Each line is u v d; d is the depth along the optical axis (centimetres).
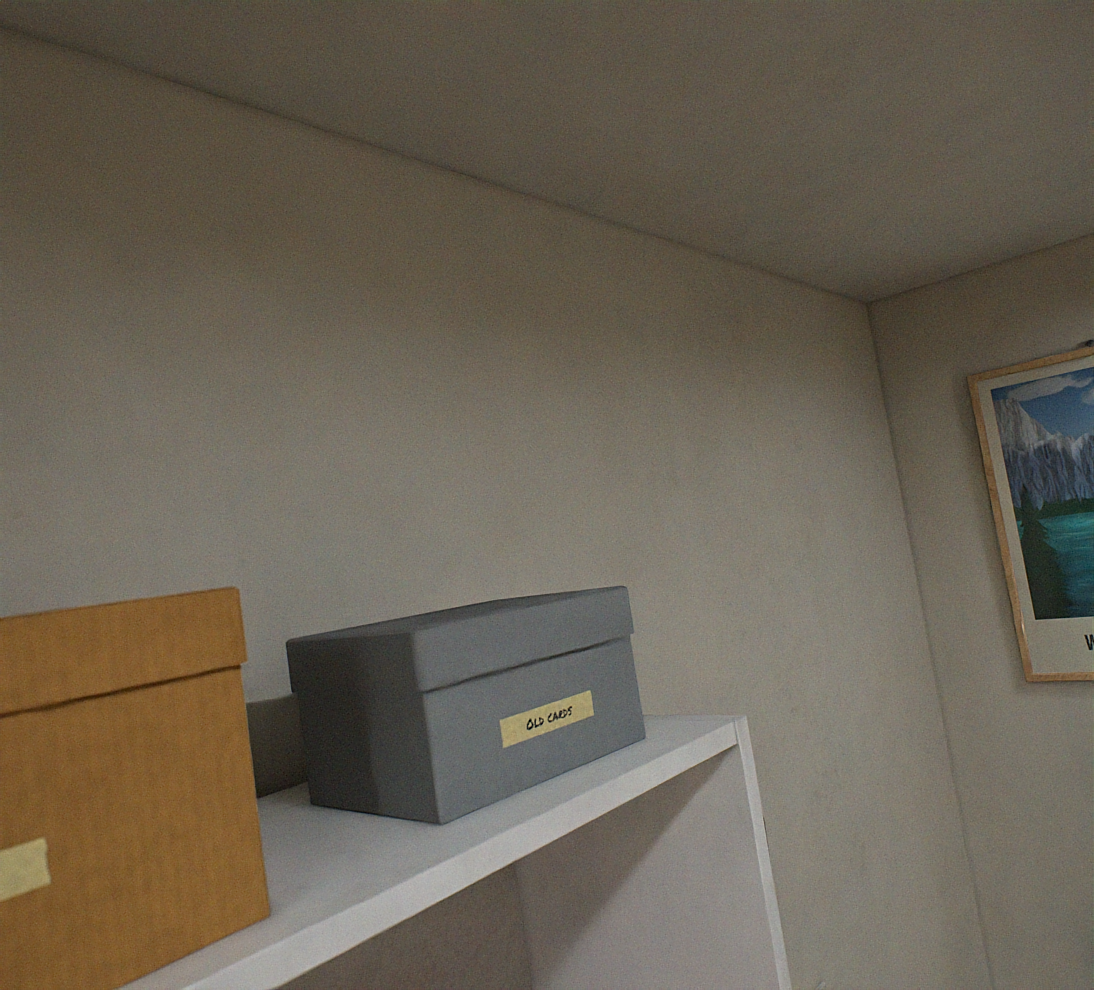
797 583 147.2
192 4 66.0
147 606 39.8
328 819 58.7
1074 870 172.1
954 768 186.2
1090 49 94.2
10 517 60.3
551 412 106.1
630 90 88.2
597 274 118.2
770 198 123.3
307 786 69.7
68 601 62.2
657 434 122.8
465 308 97.8
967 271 180.3
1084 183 137.0
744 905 70.1
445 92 83.4
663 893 75.2
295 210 82.6
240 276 77.0
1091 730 169.3
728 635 128.0
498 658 58.2
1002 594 178.7
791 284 165.8
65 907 35.5
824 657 150.1
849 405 177.4
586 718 63.9
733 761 70.3
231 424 74.0
